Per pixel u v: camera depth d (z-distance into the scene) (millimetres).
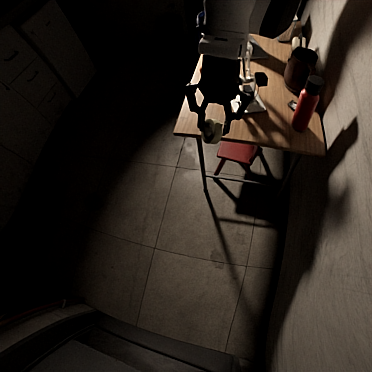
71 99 2078
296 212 1011
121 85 2120
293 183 1166
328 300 477
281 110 764
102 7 2098
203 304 1132
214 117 789
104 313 1164
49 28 1590
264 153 1498
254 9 299
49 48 1603
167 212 1424
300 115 635
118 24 2249
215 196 1420
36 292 1281
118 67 2335
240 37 283
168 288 1207
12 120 1441
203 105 405
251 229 1290
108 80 2232
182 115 816
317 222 690
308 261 683
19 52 1439
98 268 1315
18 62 1436
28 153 1634
